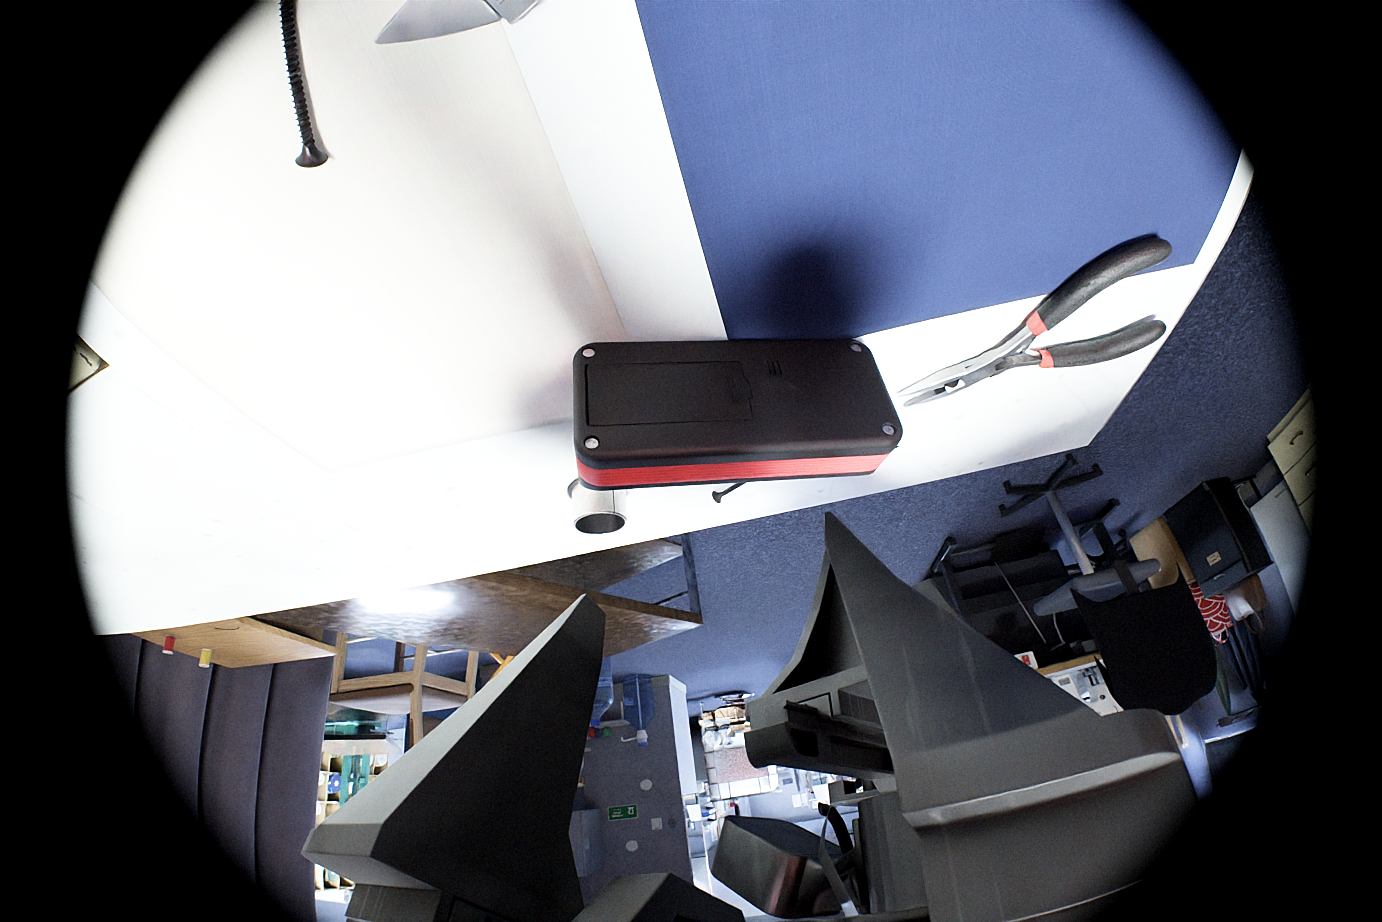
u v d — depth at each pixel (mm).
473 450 248
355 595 377
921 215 170
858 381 200
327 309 169
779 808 14375
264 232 142
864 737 171
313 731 2173
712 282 183
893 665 71
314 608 1318
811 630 203
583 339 198
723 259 175
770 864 199
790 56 125
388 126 126
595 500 273
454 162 137
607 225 161
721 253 173
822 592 216
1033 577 3044
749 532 2373
